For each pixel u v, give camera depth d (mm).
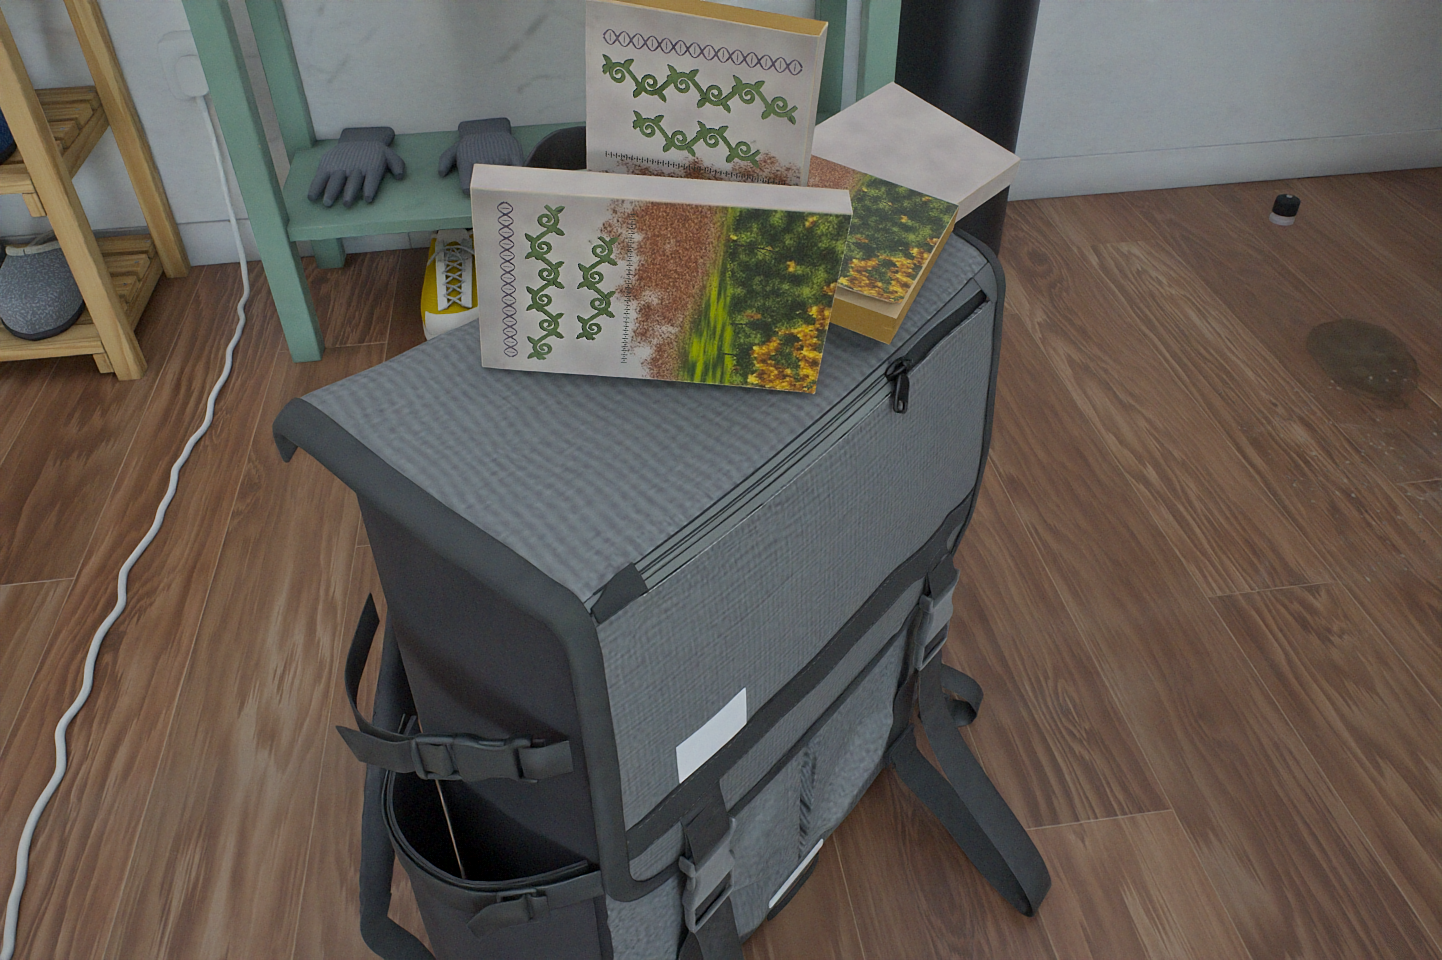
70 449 1350
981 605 1132
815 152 693
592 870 625
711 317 548
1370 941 857
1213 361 1460
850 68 1651
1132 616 1118
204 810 960
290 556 1201
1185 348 1484
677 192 505
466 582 533
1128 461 1305
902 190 646
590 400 573
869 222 624
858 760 842
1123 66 1709
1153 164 1814
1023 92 1513
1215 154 1818
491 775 554
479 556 491
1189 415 1371
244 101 1263
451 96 1594
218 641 1109
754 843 740
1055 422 1364
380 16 1513
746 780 662
